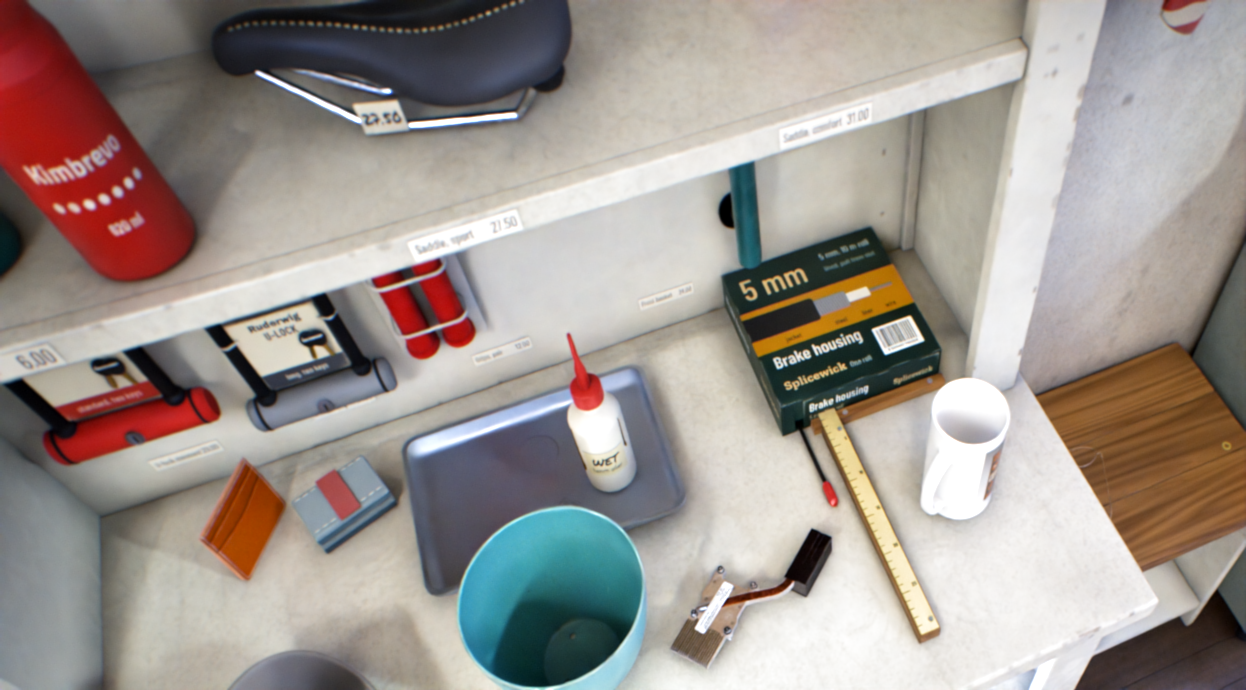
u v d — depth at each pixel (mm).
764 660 877
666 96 662
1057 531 943
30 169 507
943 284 1082
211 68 674
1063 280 1345
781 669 872
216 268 581
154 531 945
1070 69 714
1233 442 1505
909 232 1110
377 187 617
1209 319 1605
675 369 1044
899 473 976
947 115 938
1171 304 1517
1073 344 1487
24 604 799
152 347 839
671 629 892
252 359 852
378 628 893
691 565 925
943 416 909
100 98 519
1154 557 1404
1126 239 1332
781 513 953
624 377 1021
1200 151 1251
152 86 664
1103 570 922
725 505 958
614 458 918
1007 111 825
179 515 954
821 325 1012
